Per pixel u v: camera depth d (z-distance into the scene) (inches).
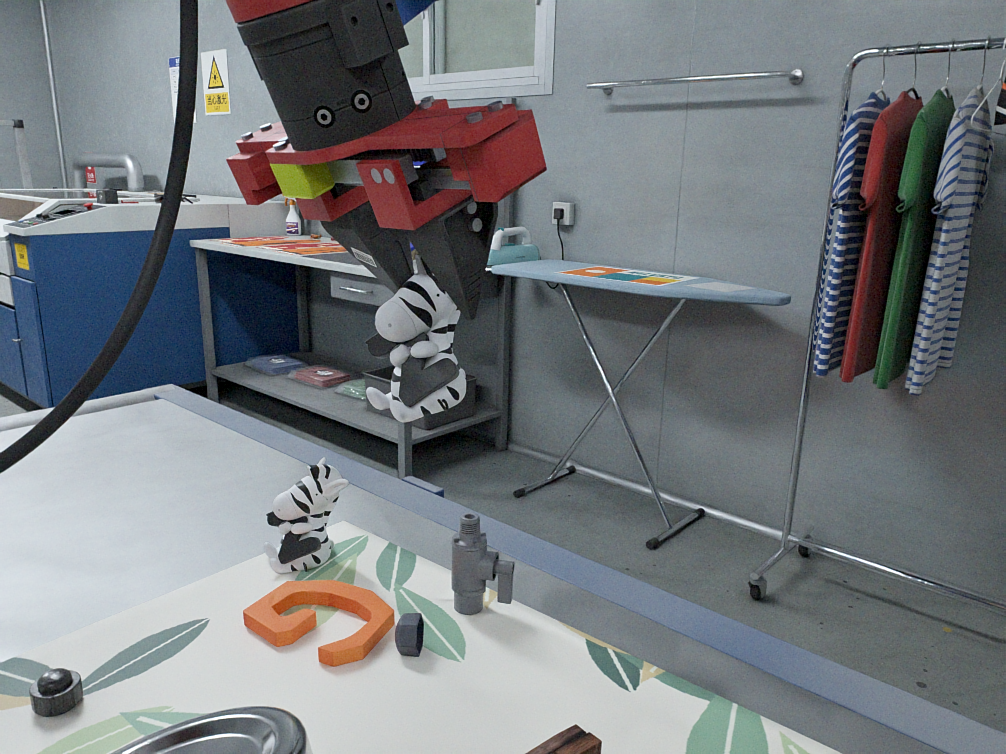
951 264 73.87
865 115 73.78
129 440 31.09
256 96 170.13
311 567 21.42
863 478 96.97
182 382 156.05
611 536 104.89
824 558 100.21
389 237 14.27
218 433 32.13
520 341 131.39
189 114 8.77
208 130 186.30
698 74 101.49
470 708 16.10
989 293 84.10
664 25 103.37
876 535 97.22
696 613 19.88
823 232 83.75
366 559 22.08
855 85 89.14
